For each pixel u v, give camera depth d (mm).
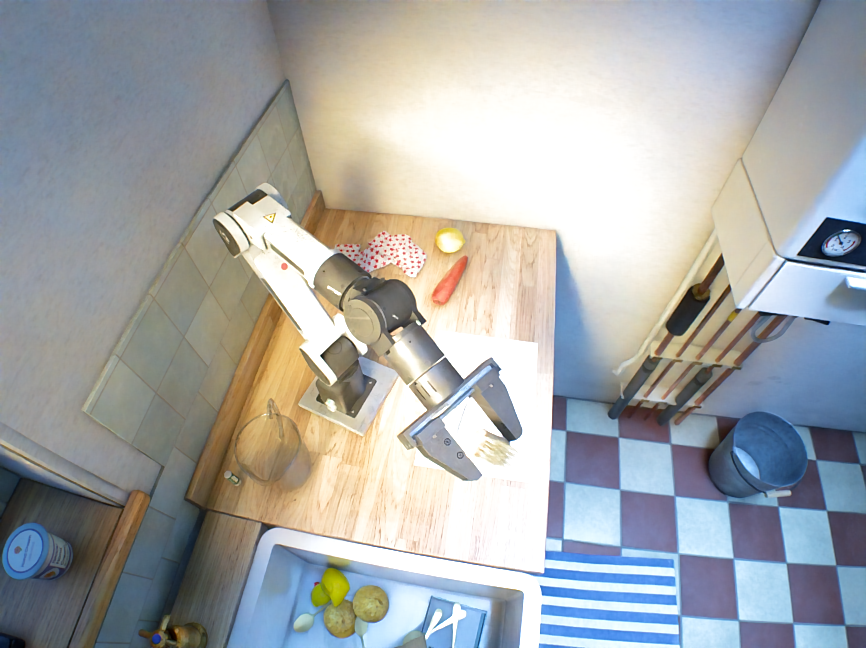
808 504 1590
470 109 957
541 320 1025
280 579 841
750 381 1579
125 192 576
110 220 558
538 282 1085
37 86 422
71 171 487
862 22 542
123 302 600
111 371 580
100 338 566
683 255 1170
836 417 1673
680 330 1289
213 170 765
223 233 637
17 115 407
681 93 838
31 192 440
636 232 1141
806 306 829
